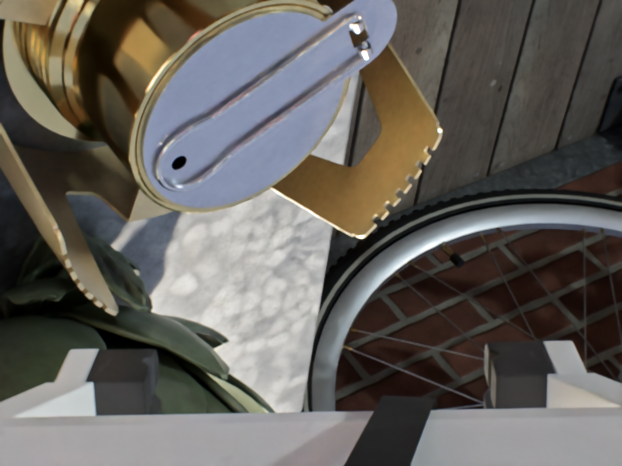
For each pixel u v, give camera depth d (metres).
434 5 1.886
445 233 1.641
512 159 2.257
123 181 0.379
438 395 1.917
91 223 0.408
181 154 0.319
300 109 0.333
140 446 0.180
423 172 2.134
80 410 0.221
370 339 1.975
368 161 0.367
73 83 0.327
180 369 0.374
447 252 1.632
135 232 0.422
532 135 2.244
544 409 0.189
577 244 2.163
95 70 0.316
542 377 0.223
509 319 2.034
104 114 0.317
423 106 0.355
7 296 0.375
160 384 0.362
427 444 0.178
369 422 0.177
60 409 0.217
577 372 0.223
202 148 0.322
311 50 0.319
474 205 1.672
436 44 1.944
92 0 0.316
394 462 0.159
